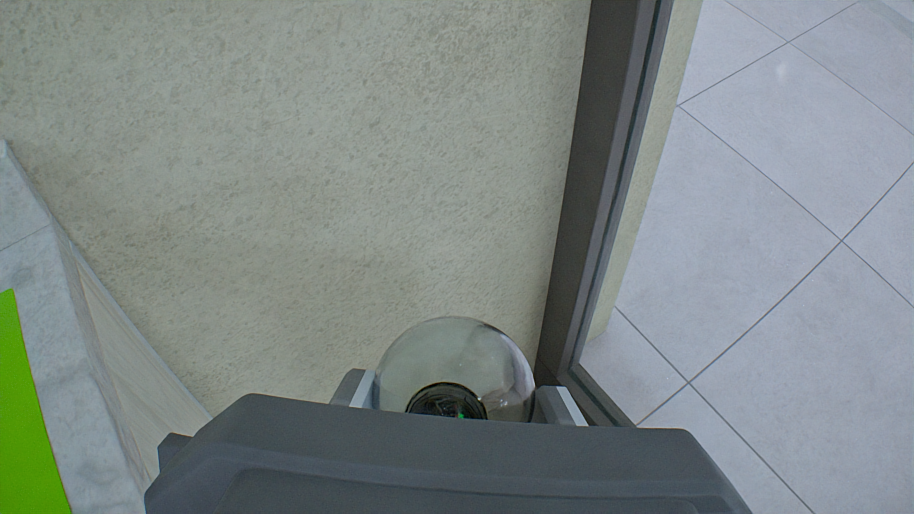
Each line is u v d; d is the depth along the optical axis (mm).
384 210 631
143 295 503
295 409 118
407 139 586
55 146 373
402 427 117
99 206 424
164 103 410
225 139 462
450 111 597
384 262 687
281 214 548
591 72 665
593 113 695
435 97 573
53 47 333
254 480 95
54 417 293
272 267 583
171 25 378
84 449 283
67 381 308
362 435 112
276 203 536
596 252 860
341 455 104
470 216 731
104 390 318
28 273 355
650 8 575
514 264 874
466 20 535
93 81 365
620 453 113
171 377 560
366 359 799
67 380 309
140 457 317
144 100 398
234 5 398
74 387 306
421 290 770
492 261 831
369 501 95
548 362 1130
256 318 615
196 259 517
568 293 941
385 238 661
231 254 540
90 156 395
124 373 387
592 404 1099
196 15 385
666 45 754
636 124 699
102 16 343
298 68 463
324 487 97
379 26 484
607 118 678
